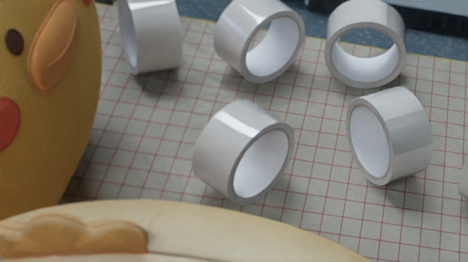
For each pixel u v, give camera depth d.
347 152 1.102
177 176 1.032
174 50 1.108
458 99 1.206
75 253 0.517
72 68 0.859
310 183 1.056
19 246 0.510
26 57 0.786
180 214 0.547
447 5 2.838
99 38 0.951
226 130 0.964
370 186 1.067
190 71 1.165
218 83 1.156
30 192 0.811
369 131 1.091
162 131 1.080
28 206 0.816
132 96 1.115
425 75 1.232
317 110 1.148
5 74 0.762
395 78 1.217
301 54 1.224
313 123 1.130
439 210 1.056
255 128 0.964
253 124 0.967
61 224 0.497
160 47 1.098
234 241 0.539
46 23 0.815
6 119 0.760
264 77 1.164
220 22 1.125
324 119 1.138
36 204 0.828
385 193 1.062
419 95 1.199
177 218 0.542
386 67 1.194
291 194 1.039
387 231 1.021
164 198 1.006
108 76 1.135
